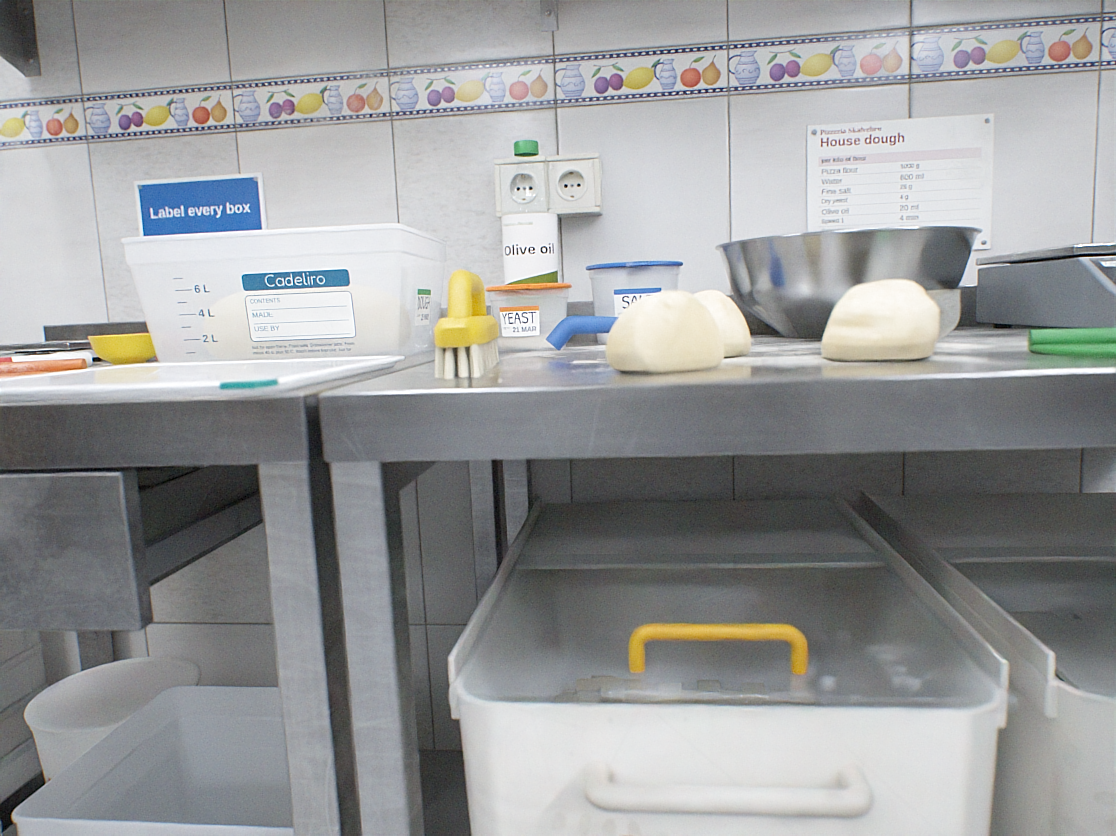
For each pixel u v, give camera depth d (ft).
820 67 3.755
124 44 4.118
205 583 4.505
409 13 3.933
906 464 3.971
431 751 4.380
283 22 4.010
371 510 1.849
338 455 1.832
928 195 3.769
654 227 3.946
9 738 4.240
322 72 4.024
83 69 4.161
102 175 4.232
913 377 1.665
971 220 3.763
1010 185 3.734
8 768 4.223
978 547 2.858
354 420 1.816
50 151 4.246
